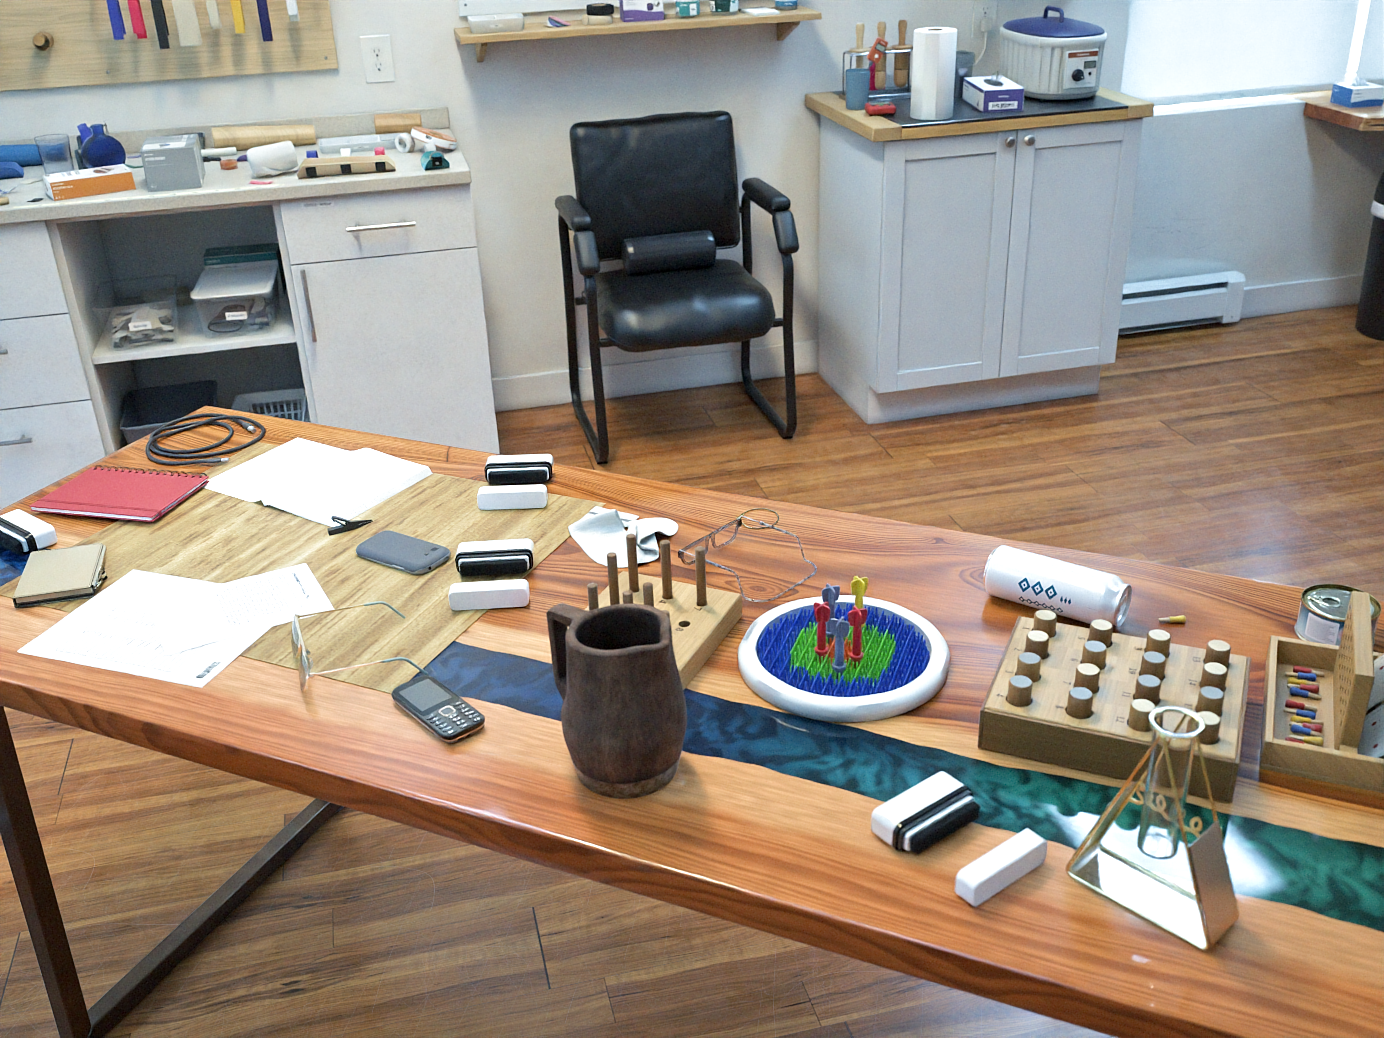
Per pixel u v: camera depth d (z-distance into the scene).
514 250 4.139
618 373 4.385
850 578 1.784
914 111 3.727
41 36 3.486
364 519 1.984
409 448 2.214
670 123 3.967
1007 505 3.630
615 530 1.922
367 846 2.486
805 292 4.440
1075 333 4.106
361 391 3.618
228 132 3.681
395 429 3.688
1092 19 4.277
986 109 3.770
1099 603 1.620
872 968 2.181
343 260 3.459
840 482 3.792
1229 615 1.671
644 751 1.356
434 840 2.495
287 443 2.244
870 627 1.655
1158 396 4.271
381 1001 2.154
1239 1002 1.130
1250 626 1.647
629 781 1.375
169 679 1.622
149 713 1.560
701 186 4.013
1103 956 1.180
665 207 4.009
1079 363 4.148
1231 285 4.739
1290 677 1.523
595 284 3.704
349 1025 2.113
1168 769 1.145
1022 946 1.193
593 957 2.222
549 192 4.089
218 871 2.440
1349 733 1.371
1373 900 1.230
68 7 3.548
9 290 3.292
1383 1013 1.116
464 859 2.445
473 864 2.433
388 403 3.651
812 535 1.895
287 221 3.381
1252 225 4.751
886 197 3.755
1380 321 4.619
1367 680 1.340
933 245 3.861
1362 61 4.673
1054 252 3.967
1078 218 3.938
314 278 3.458
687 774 1.425
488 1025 2.103
